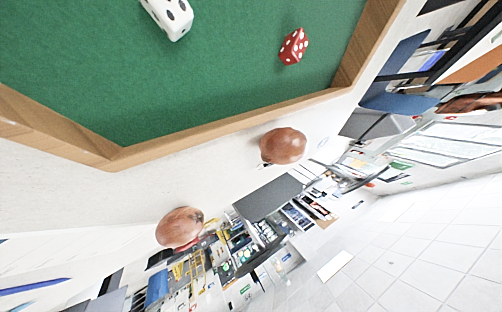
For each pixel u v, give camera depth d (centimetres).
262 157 14.1
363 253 243.4
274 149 11.7
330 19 8.4
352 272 216.1
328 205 501.8
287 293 280.5
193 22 5.4
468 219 172.5
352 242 305.5
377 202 447.3
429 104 69.0
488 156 212.2
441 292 121.0
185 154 11.6
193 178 15.0
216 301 372.5
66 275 16.8
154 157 7.2
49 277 15.2
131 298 401.8
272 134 11.9
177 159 11.6
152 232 20.4
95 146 6.0
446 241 163.6
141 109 6.8
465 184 242.5
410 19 13.5
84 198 9.7
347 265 240.5
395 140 300.1
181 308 382.0
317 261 327.2
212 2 5.3
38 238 9.8
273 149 11.8
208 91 7.9
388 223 284.0
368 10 9.0
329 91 12.3
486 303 98.6
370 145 348.8
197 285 416.4
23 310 18.0
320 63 10.8
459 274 124.9
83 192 9.3
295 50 7.6
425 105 69.1
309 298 223.2
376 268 193.7
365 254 237.3
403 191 378.5
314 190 544.0
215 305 366.4
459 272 126.9
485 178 223.8
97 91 5.5
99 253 16.1
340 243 339.1
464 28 130.0
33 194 7.8
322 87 13.5
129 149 7.3
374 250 232.0
